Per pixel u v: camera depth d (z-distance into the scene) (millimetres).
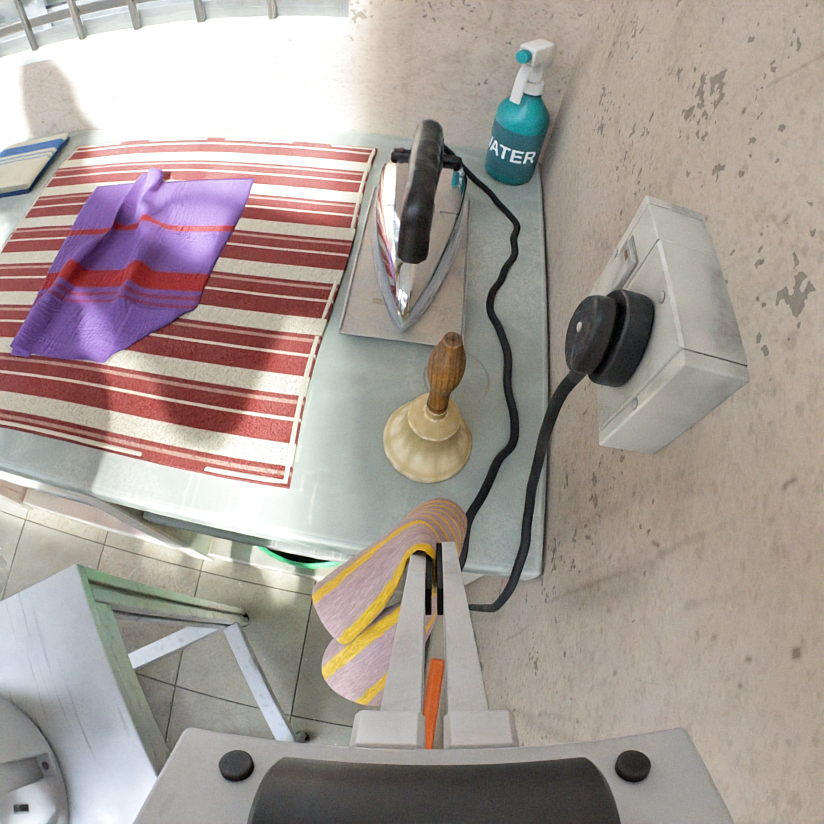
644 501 250
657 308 198
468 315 499
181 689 990
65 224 524
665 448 237
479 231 557
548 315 522
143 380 434
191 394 431
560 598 348
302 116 626
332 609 190
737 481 171
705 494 193
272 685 1018
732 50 171
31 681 360
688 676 173
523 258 543
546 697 326
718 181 199
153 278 486
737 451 174
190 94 591
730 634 154
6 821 237
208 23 486
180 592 1089
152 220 510
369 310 475
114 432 409
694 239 205
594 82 410
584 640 288
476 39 488
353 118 623
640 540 246
